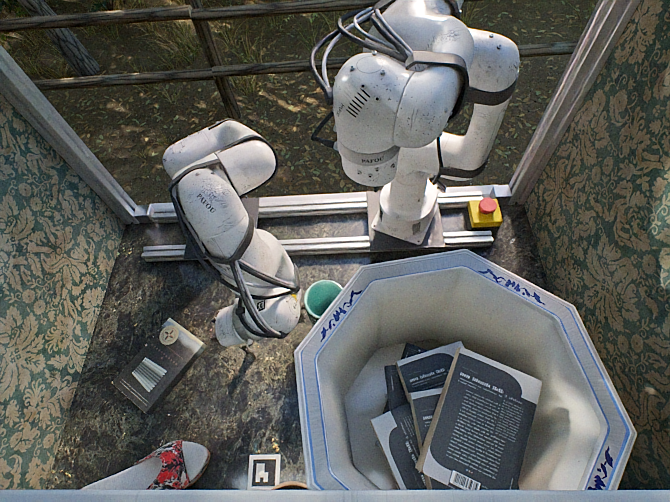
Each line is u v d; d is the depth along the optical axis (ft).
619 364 2.190
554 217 2.833
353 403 2.561
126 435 2.685
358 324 2.019
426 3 1.470
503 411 1.660
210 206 1.761
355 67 1.293
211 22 10.562
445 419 1.658
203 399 2.760
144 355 2.887
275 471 2.500
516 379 1.705
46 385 2.609
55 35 8.583
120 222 3.511
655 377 1.925
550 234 2.902
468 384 1.706
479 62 1.788
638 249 2.003
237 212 1.853
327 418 1.756
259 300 2.199
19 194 2.464
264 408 2.696
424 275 1.981
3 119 2.374
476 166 2.292
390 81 1.267
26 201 2.514
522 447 1.609
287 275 2.298
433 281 2.040
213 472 2.528
